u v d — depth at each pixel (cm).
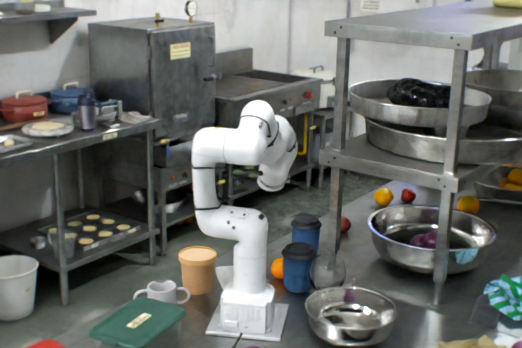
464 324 188.3
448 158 193.7
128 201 484.4
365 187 583.0
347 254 239.3
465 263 218.9
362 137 228.8
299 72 578.5
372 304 188.6
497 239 253.9
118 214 466.1
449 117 191.0
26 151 346.2
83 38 448.8
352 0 581.0
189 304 195.8
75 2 439.1
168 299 187.1
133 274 424.2
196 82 450.2
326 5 595.6
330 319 187.8
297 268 198.4
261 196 557.7
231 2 554.0
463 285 219.2
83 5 444.2
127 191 503.2
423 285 218.6
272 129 176.7
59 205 370.8
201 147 171.6
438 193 299.5
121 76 434.2
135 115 414.1
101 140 381.2
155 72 420.4
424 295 212.4
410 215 251.3
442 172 195.3
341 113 209.8
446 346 173.9
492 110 243.0
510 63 362.8
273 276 213.1
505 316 201.3
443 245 200.1
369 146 218.9
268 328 181.4
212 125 475.8
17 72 416.0
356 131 605.0
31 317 374.1
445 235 199.1
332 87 574.7
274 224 503.2
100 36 437.2
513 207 285.3
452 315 201.3
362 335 171.0
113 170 456.7
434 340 180.5
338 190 216.4
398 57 568.8
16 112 393.3
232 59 559.1
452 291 215.3
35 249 399.8
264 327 179.0
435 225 251.2
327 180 598.2
